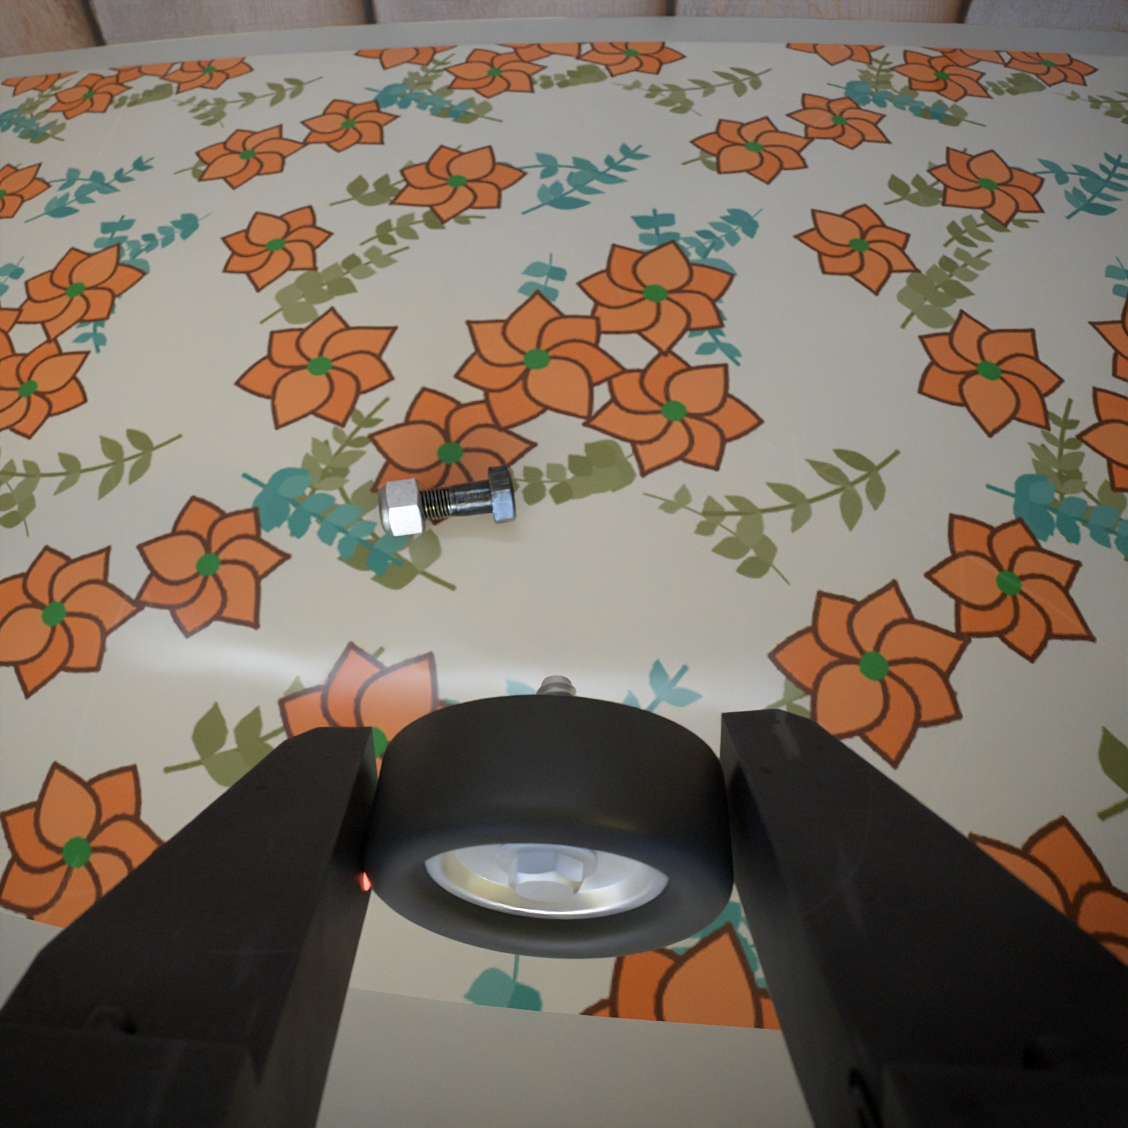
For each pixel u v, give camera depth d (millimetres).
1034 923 79
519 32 635
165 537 348
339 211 496
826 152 489
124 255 490
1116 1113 56
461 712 122
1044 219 426
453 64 608
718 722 267
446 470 359
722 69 568
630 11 635
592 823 101
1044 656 262
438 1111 194
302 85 610
